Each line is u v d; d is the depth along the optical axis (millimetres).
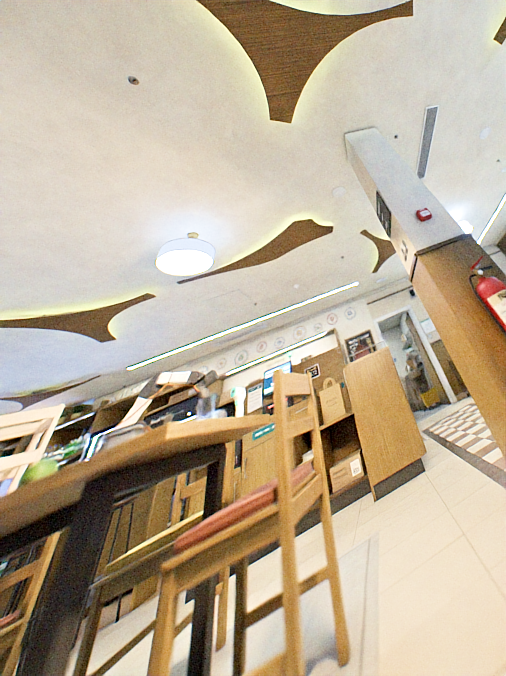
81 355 3654
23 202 1923
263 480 2112
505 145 3817
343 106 2342
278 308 4998
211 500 1063
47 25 1348
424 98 2621
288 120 2151
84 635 949
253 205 2807
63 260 2415
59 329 2964
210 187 2437
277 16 1616
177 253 2378
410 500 1548
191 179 2302
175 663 1114
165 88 1739
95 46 1470
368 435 2069
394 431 2080
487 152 3773
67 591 562
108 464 659
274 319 5317
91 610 987
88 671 1482
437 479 1651
